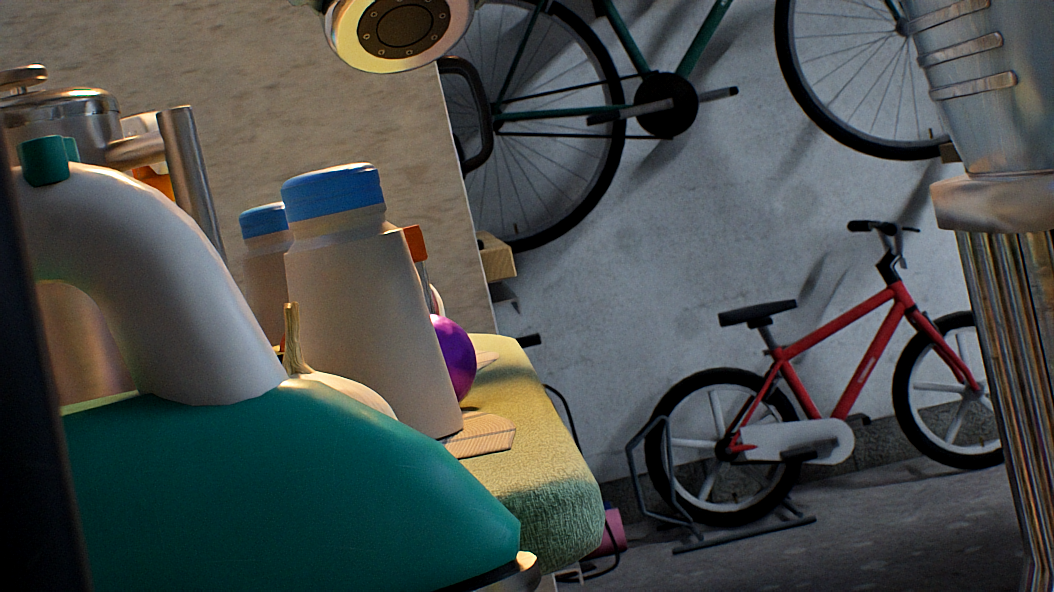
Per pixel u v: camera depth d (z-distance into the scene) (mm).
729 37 5016
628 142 5020
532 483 572
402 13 1098
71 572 214
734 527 4732
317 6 1096
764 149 5034
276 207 1105
